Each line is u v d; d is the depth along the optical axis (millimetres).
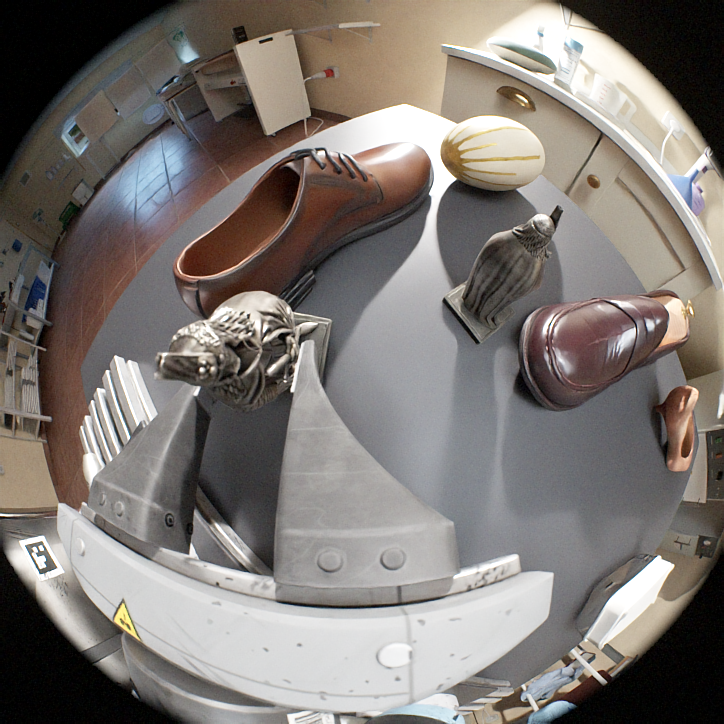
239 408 84
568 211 243
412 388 204
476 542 171
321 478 53
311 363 85
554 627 115
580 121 183
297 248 169
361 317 219
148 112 1483
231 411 208
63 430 938
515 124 154
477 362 206
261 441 201
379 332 216
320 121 1359
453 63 257
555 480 177
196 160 1397
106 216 1462
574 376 148
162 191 1339
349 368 210
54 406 993
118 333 238
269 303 83
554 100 187
